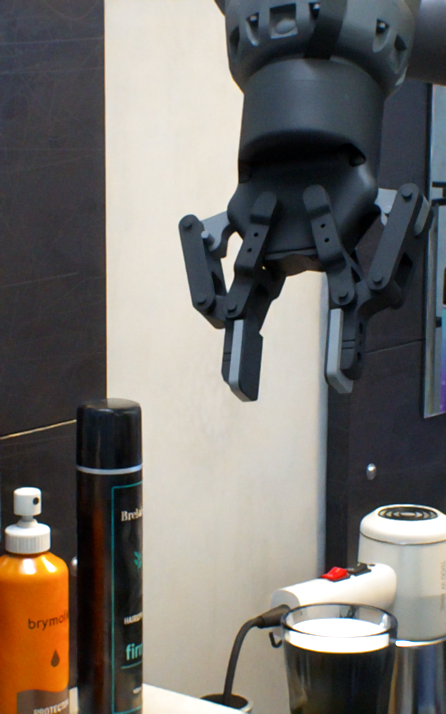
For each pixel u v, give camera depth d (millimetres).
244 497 1730
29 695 1331
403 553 1674
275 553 1779
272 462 1760
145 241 1580
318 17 957
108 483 1396
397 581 1678
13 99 1400
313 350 1794
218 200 1653
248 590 1751
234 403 1703
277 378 1752
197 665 1701
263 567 1766
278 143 954
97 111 1474
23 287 1429
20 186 1415
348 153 960
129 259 1566
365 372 1818
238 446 1715
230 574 1726
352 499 1824
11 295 1420
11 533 1329
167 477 1637
